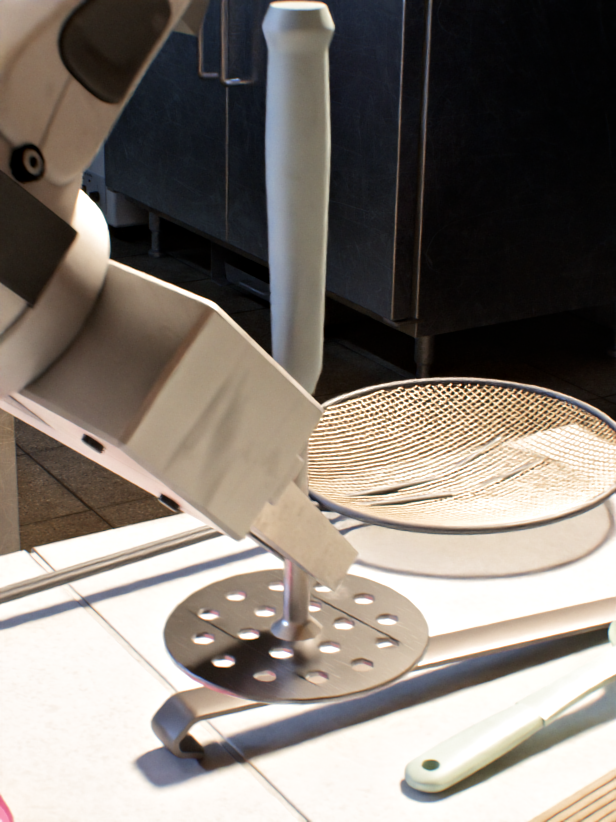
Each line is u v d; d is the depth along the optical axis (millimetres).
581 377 3545
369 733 618
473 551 772
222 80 3585
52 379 383
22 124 349
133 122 4120
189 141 3871
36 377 387
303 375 485
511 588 736
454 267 3286
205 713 591
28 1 361
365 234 3272
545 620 686
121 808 569
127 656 670
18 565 748
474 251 3301
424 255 3234
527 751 609
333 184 3345
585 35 3283
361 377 3515
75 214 386
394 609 536
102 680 651
